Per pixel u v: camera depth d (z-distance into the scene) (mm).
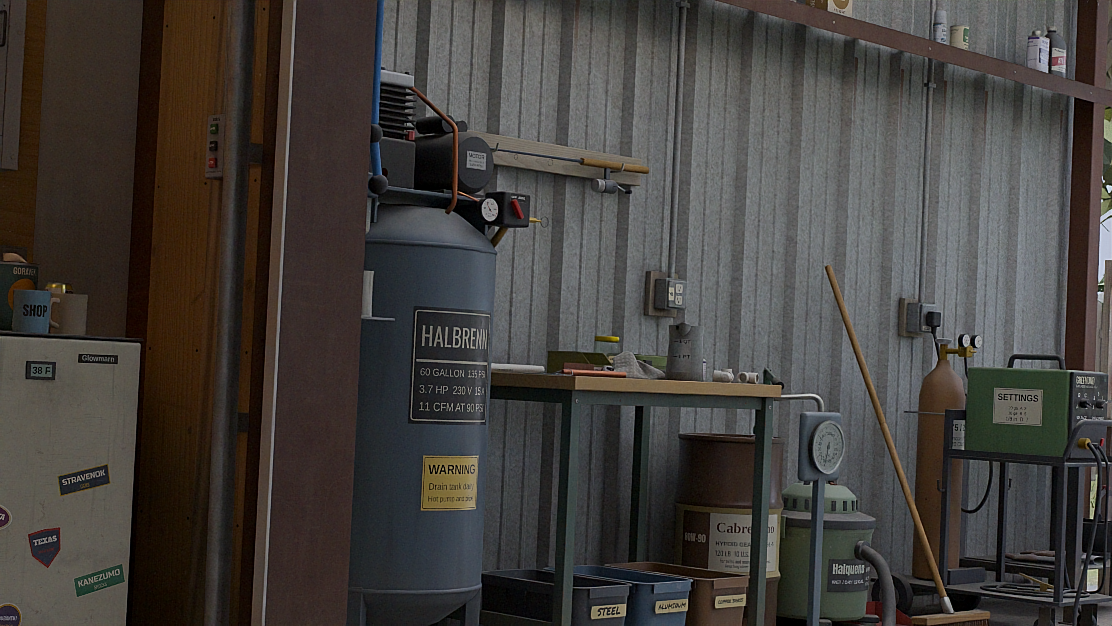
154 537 4558
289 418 4290
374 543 4755
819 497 5979
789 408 6872
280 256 4246
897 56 7348
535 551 5992
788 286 6887
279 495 4272
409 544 4766
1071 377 6660
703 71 6553
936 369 7165
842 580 6348
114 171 4862
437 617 4909
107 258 4849
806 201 6978
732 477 6082
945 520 6899
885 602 6223
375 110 4491
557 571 5192
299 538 4314
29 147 4636
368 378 4773
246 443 4314
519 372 5651
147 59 4871
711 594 5629
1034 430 6744
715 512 6087
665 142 6413
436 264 4803
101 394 4154
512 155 5812
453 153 4928
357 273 4427
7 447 3993
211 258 4451
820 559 5986
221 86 4462
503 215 4938
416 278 4784
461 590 4857
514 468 5923
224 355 4222
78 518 4116
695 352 5586
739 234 6677
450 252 4823
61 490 4085
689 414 6518
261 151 4327
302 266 4312
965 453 6855
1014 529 8032
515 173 5912
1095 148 8222
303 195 4312
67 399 4094
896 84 7344
